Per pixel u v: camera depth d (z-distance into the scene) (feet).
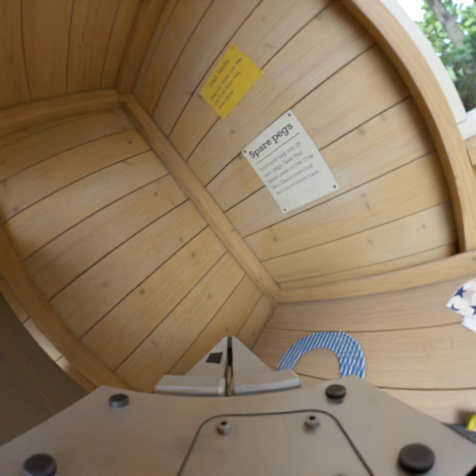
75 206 1.564
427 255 1.244
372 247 1.600
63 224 1.448
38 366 0.674
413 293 1.172
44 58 0.959
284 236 2.211
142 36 1.408
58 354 1.082
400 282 1.275
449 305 0.823
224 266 2.504
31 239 1.211
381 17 0.488
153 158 2.317
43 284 1.194
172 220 2.239
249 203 2.238
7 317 0.698
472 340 0.529
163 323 1.790
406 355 0.852
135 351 1.519
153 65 1.749
